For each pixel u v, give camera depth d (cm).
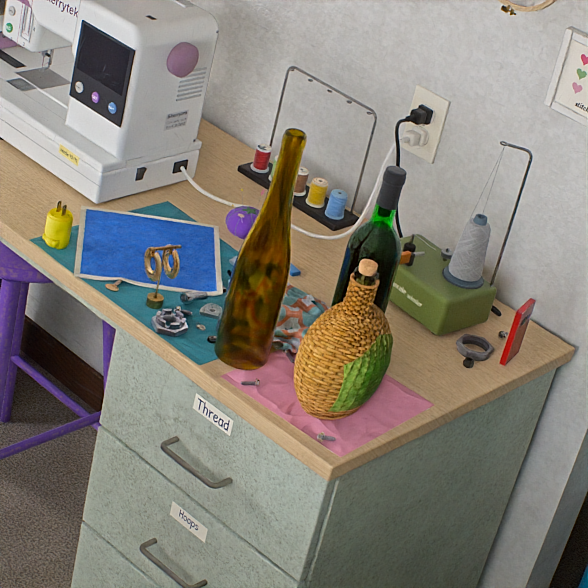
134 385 226.5
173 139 251.6
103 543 241.6
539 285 244.9
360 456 204.4
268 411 207.9
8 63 269.1
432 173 253.9
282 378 215.4
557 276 242.1
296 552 211.7
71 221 230.9
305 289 238.3
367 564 225.8
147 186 252.7
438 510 235.1
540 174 239.6
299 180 261.2
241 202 258.6
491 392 225.3
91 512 241.6
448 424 222.2
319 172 270.7
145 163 249.8
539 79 235.3
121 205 248.7
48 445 314.7
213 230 247.5
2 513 293.0
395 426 211.3
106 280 227.6
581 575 315.3
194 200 255.6
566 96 231.2
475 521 248.5
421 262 238.8
